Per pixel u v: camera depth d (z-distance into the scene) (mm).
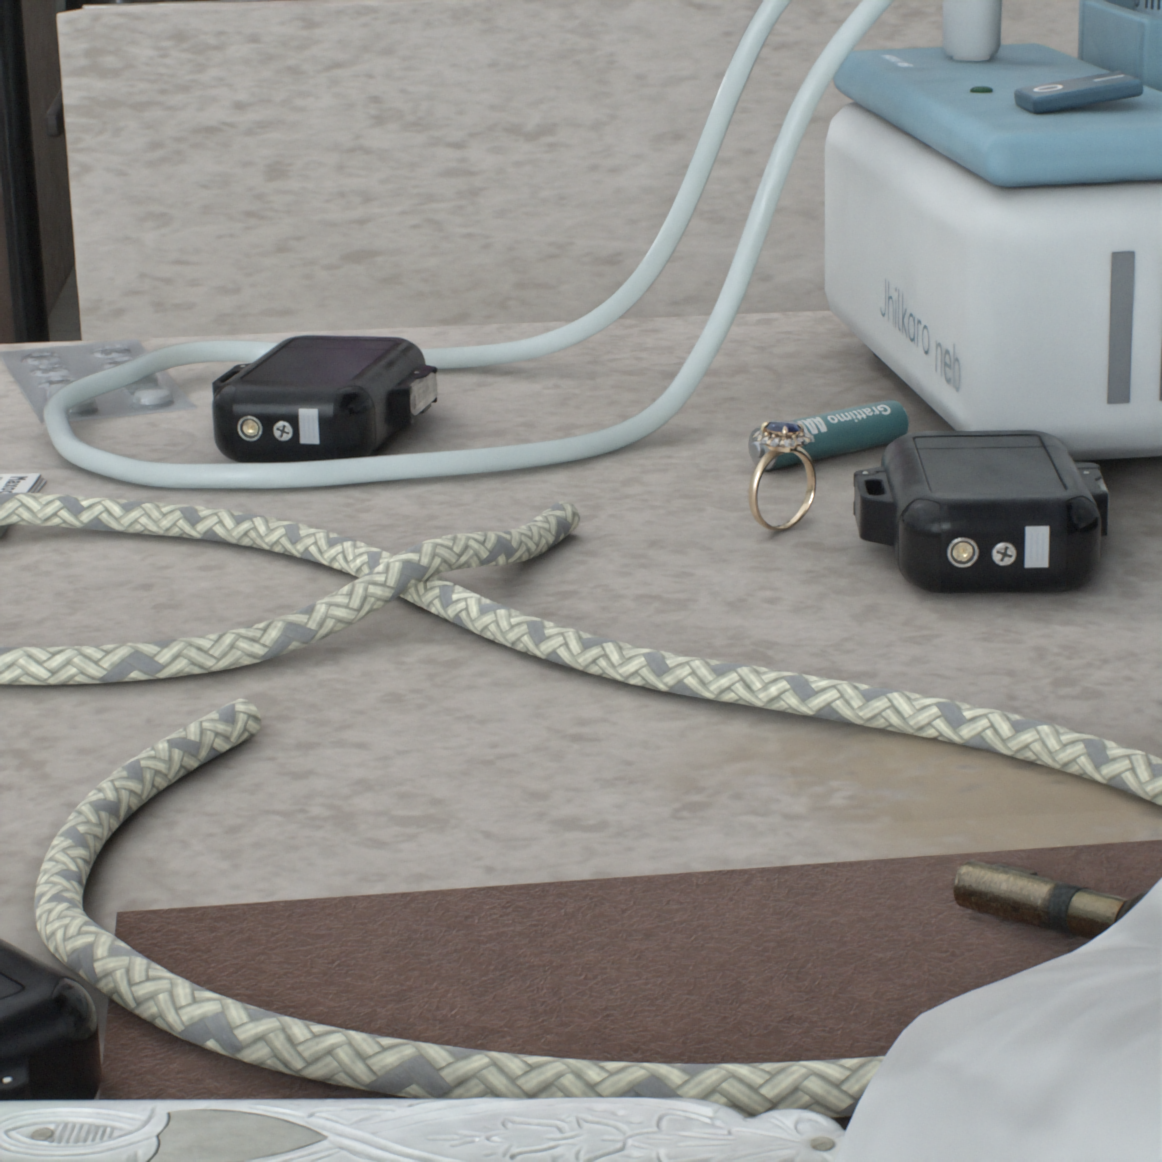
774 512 632
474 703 516
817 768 479
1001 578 564
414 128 1150
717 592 576
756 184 1167
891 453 608
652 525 624
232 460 688
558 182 1161
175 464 685
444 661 539
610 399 737
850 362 771
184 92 1139
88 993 404
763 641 546
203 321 1167
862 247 727
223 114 1143
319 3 1140
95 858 451
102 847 456
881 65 731
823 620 557
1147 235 619
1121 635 544
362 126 1149
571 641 529
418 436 705
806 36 1151
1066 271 618
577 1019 381
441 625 561
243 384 678
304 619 541
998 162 613
